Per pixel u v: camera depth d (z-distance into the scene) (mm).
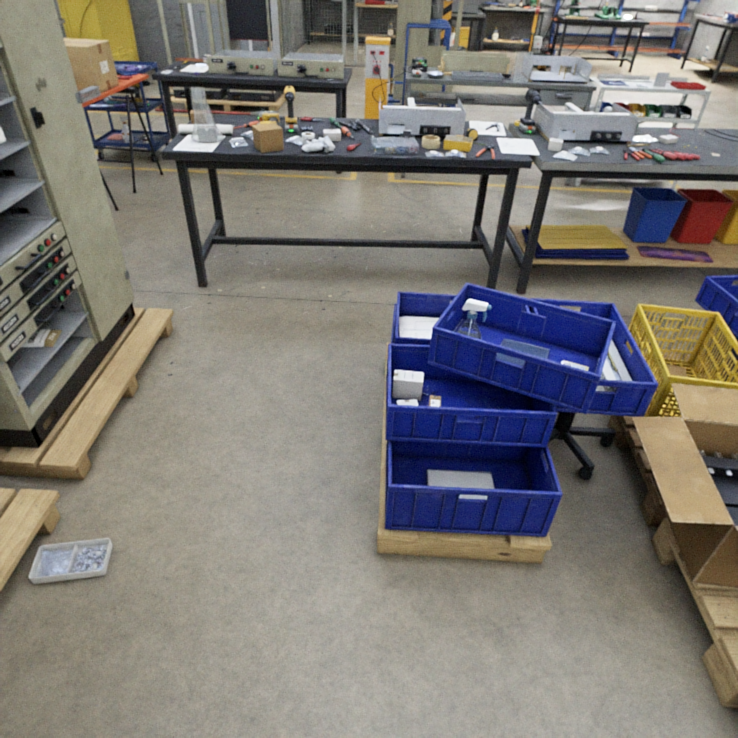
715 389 2039
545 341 2093
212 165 3004
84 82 4048
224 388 2692
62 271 2240
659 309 2551
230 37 6755
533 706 1602
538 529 1872
